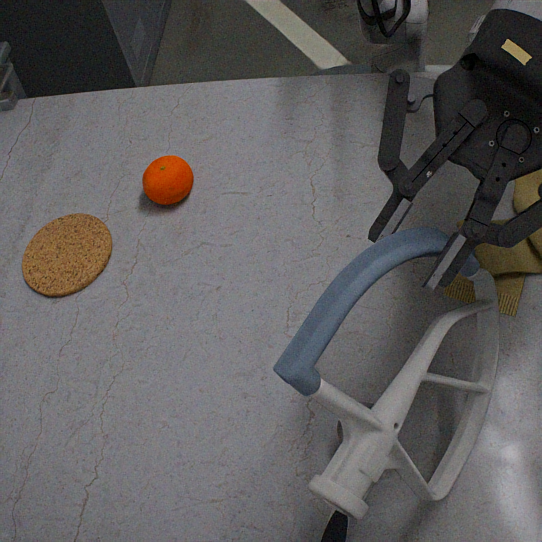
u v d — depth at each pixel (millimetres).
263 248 607
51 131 749
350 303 335
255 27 1946
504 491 453
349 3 1949
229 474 494
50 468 517
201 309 581
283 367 319
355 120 680
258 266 597
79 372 563
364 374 523
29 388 562
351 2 1951
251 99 722
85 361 569
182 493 491
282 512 471
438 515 452
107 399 545
